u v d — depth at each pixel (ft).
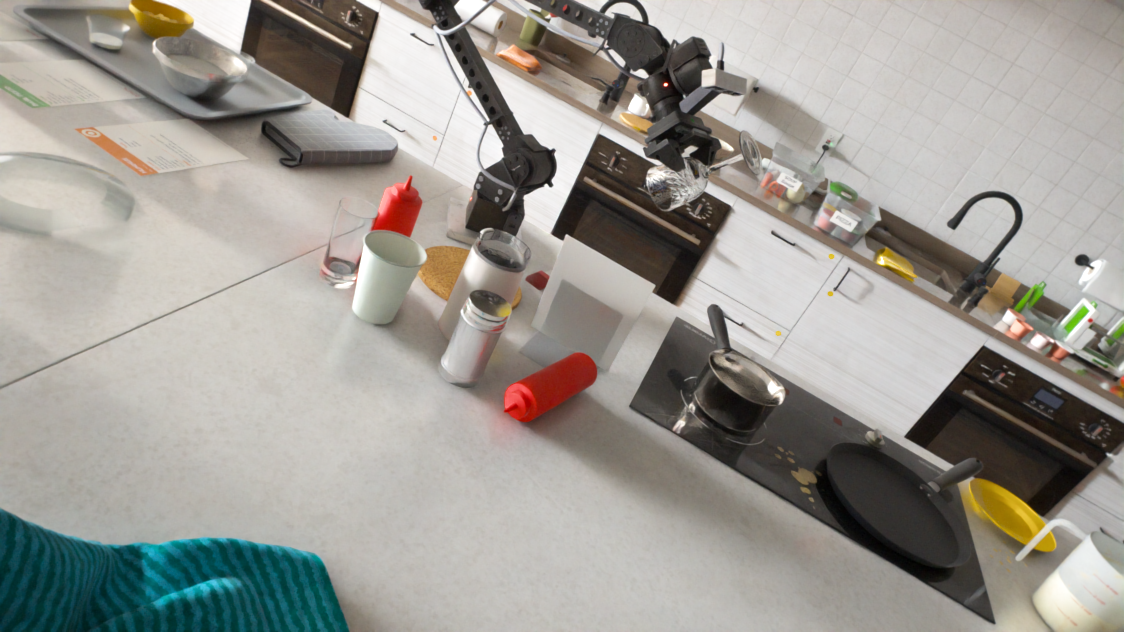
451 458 2.855
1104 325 10.260
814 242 9.085
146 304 2.849
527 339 3.815
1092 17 9.089
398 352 3.268
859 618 3.086
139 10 4.977
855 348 9.383
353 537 2.367
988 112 9.817
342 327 3.247
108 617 1.798
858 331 9.294
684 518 3.148
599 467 3.192
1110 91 9.294
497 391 3.337
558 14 4.001
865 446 4.252
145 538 2.071
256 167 4.116
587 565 2.692
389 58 10.085
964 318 8.742
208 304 3.000
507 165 4.294
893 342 9.198
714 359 4.081
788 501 3.581
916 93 10.018
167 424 2.425
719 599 2.832
